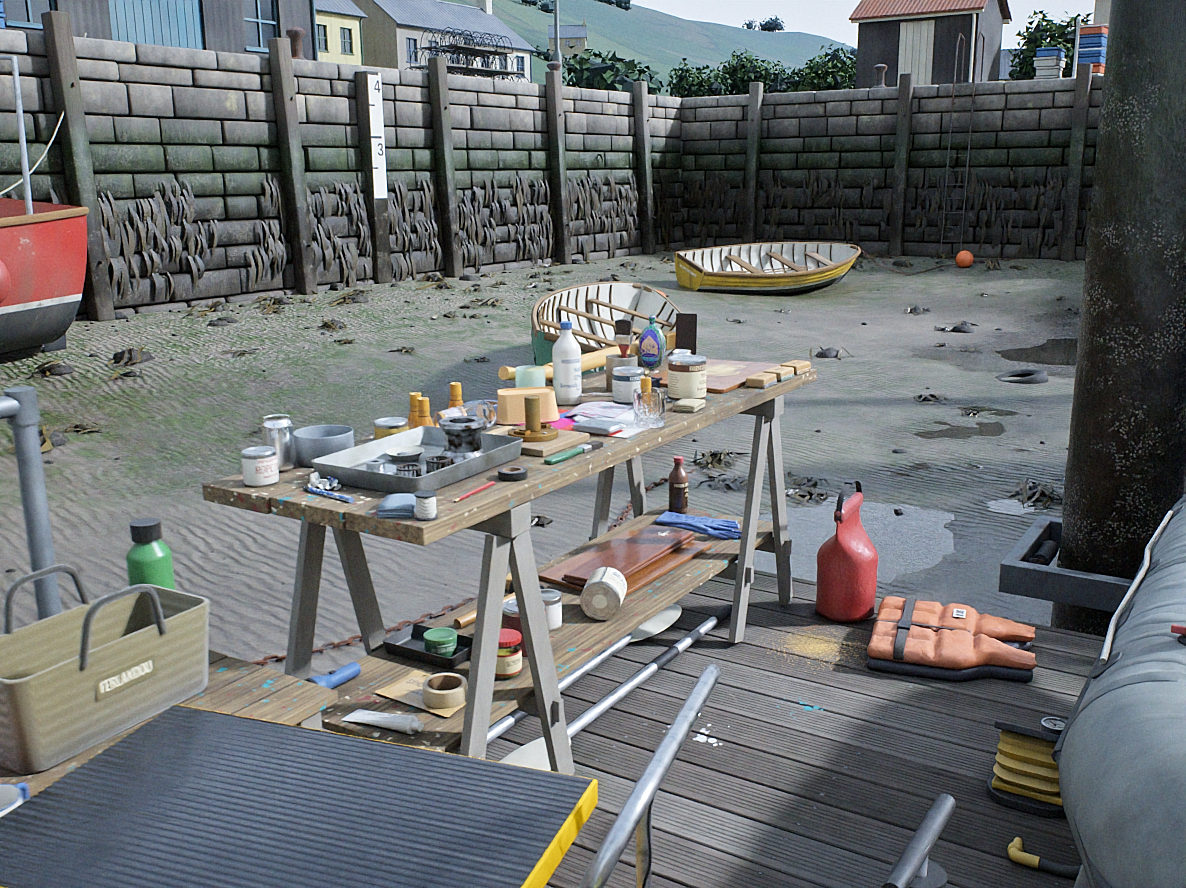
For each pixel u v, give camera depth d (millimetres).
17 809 1475
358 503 2257
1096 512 4239
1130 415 4099
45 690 1766
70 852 1379
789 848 2447
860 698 3137
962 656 3211
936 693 3162
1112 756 1666
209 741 1647
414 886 1306
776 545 3707
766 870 2371
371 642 2859
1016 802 2577
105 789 1521
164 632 1951
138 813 1462
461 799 1485
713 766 2788
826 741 2903
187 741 1648
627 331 3366
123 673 1895
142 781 1539
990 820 2542
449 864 1347
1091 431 4209
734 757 2829
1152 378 4045
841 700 3126
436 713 2492
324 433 2647
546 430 2725
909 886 1517
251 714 1975
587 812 1503
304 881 1316
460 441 2525
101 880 1324
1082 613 4349
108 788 1523
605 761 2818
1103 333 4113
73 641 2016
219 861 1357
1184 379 4062
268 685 2087
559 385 3162
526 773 1549
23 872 1340
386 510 2155
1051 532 4832
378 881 1315
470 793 1499
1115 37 3948
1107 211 4036
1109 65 3993
